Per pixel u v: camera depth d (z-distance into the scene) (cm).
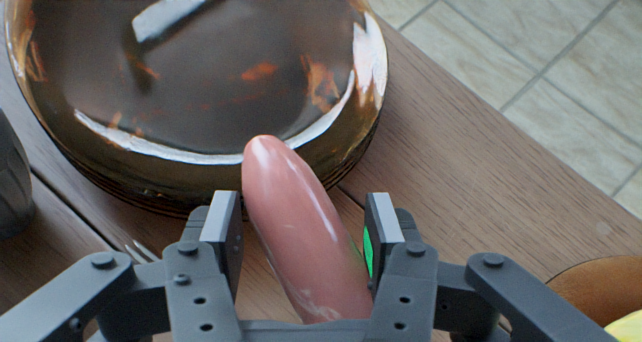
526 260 33.4
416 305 9.6
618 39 146.7
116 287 11.0
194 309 9.2
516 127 36.8
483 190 34.9
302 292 14.9
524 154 36.2
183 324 8.9
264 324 10.1
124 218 31.4
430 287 10.1
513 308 10.6
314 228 14.6
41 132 32.7
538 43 144.0
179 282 9.8
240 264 15.6
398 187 34.3
